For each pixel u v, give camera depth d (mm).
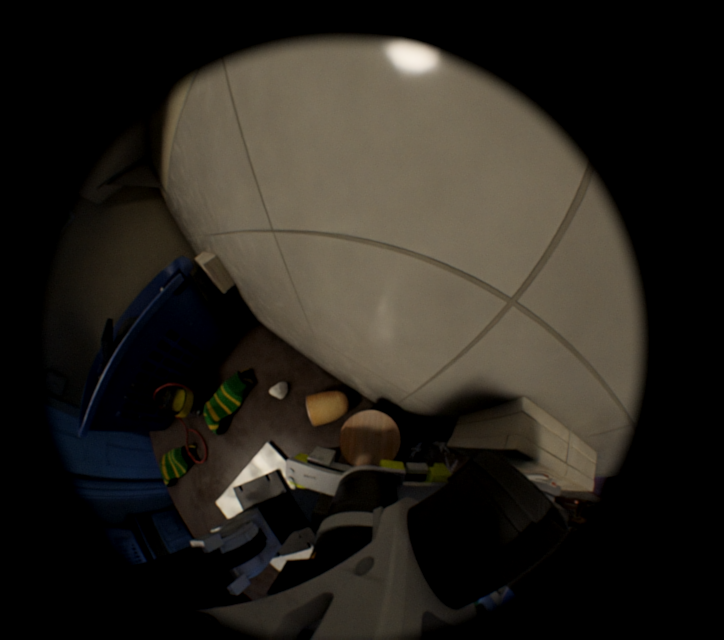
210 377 373
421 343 95
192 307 268
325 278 107
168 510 458
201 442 270
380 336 120
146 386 199
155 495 371
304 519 176
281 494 204
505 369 59
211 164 56
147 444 647
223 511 173
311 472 115
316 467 117
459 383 96
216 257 236
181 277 206
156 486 437
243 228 113
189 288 250
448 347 81
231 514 172
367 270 79
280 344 410
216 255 234
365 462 165
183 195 117
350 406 310
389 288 80
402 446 254
